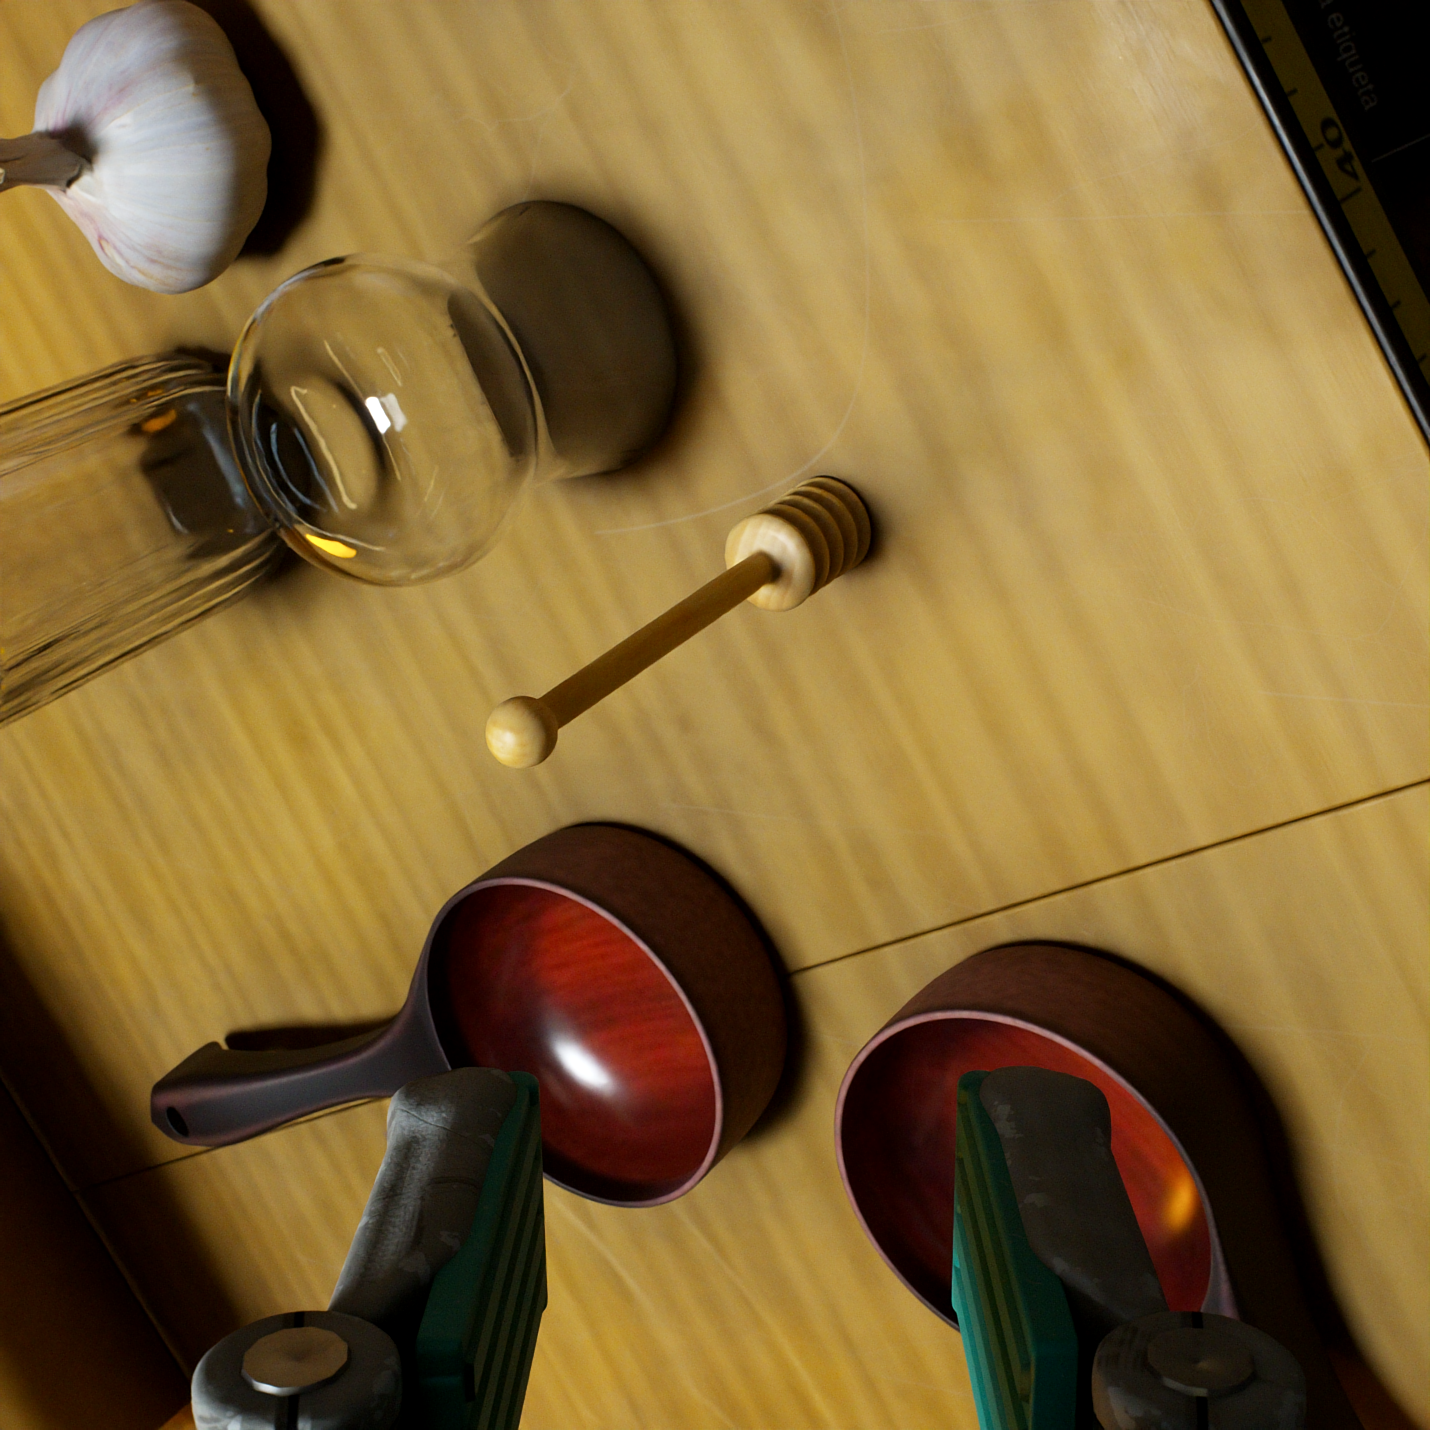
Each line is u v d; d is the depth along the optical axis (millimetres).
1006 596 431
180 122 457
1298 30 380
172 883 630
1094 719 431
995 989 441
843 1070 509
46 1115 724
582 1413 622
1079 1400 167
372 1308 164
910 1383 539
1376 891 411
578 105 442
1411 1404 455
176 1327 733
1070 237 393
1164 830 433
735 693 481
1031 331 405
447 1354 160
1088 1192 179
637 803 512
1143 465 403
